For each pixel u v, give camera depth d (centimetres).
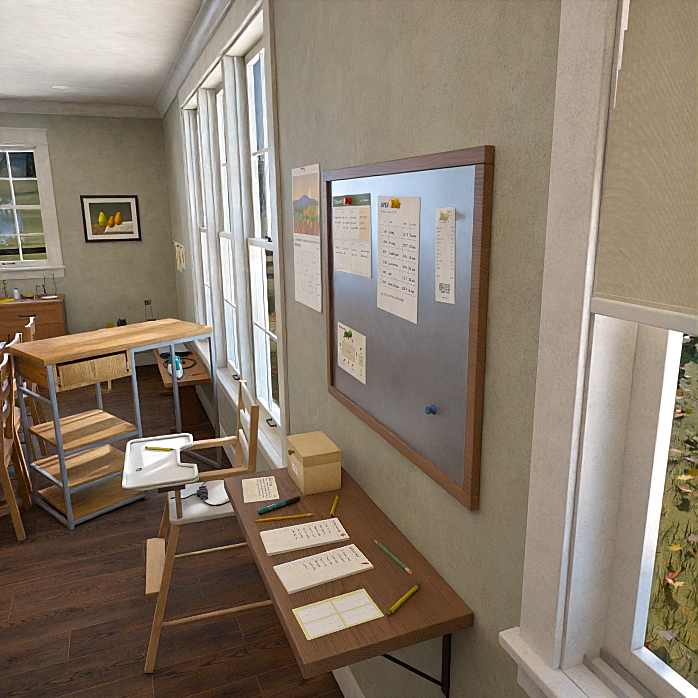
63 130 588.1
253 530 157.6
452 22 111.1
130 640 244.1
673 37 69.3
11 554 305.6
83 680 223.8
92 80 479.9
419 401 136.6
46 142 583.3
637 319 76.0
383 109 141.4
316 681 222.1
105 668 229.5
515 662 113.1
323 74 175.7
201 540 316.4
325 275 185.5
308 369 220.4
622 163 76.9
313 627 120.9
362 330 164.4
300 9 188.7
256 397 342.5
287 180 221.0
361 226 157.5
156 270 650.2
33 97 551.3
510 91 97.6
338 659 114.4
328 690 217.9
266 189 292.0
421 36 121.9
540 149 92.4
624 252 78.0
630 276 77.5
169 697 215.6
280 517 162.8
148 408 523.6
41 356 309.3
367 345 162.1
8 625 253.7
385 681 178.6
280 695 215.9
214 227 404.1
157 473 224.5
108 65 429.5
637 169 74.8
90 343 337.2
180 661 232.6
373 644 116.9
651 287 74.7
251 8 234.0
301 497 175.0
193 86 389.1
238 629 249.7
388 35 135.2
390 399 151.6
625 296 78.6
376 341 156.2
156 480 218.8
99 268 628.1
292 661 231.9
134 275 642.7
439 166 116.4
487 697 124.0
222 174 394.4
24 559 301.1
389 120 139.0
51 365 306.2
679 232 70.2
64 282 618.4
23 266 606.1
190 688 219.5
